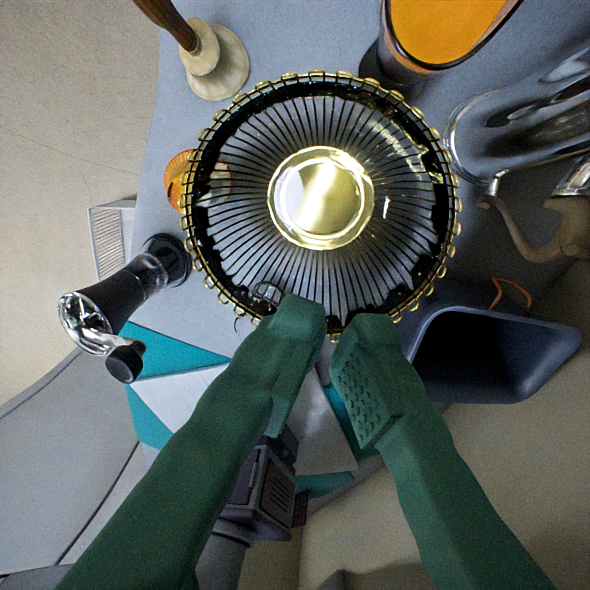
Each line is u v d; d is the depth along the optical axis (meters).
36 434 0.838
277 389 0.068
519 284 0.345
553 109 0.148
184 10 0.231
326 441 0.551
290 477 0.496
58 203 1.274
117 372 0.182
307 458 0.597
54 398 0.962
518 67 0.226
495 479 0.319
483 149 0.210
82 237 1.377
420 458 0.060
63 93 0.998
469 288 0.331
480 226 0.314
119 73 0.936
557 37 0.219
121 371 0.180
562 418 0.274
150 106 0.995
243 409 0.062
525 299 0.356
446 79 0.235
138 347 0.199
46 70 0.970
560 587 0.253
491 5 0.136
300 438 0.553
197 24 0.196
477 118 0.211
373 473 0.649
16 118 1.076
